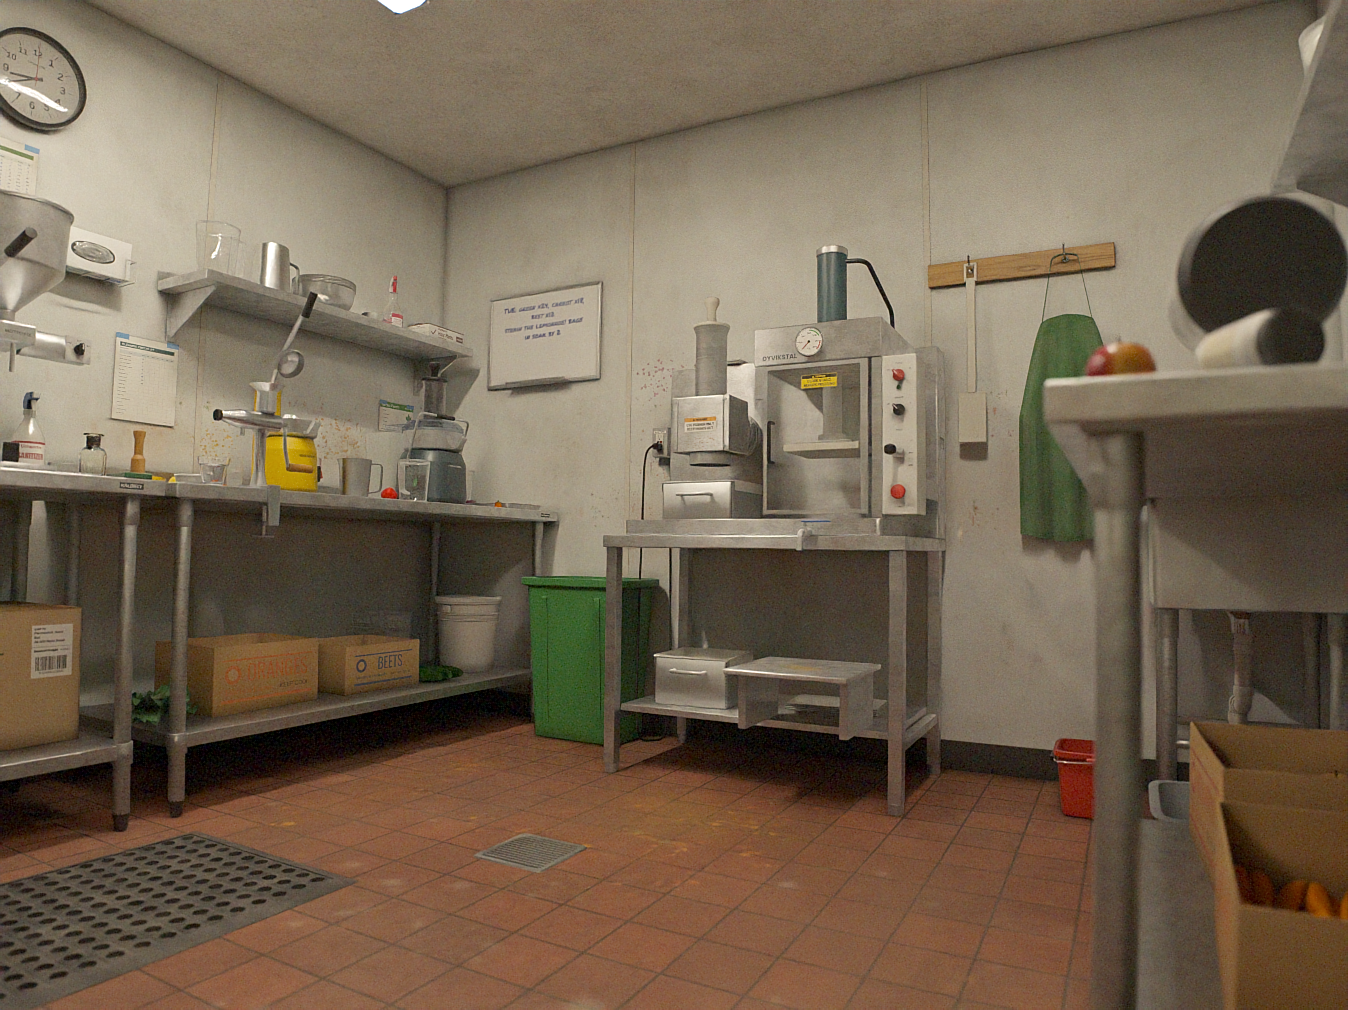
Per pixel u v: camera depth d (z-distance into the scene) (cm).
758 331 268.2
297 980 140.1
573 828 224.6
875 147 314.0
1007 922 167.2
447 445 333.9
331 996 135.4
